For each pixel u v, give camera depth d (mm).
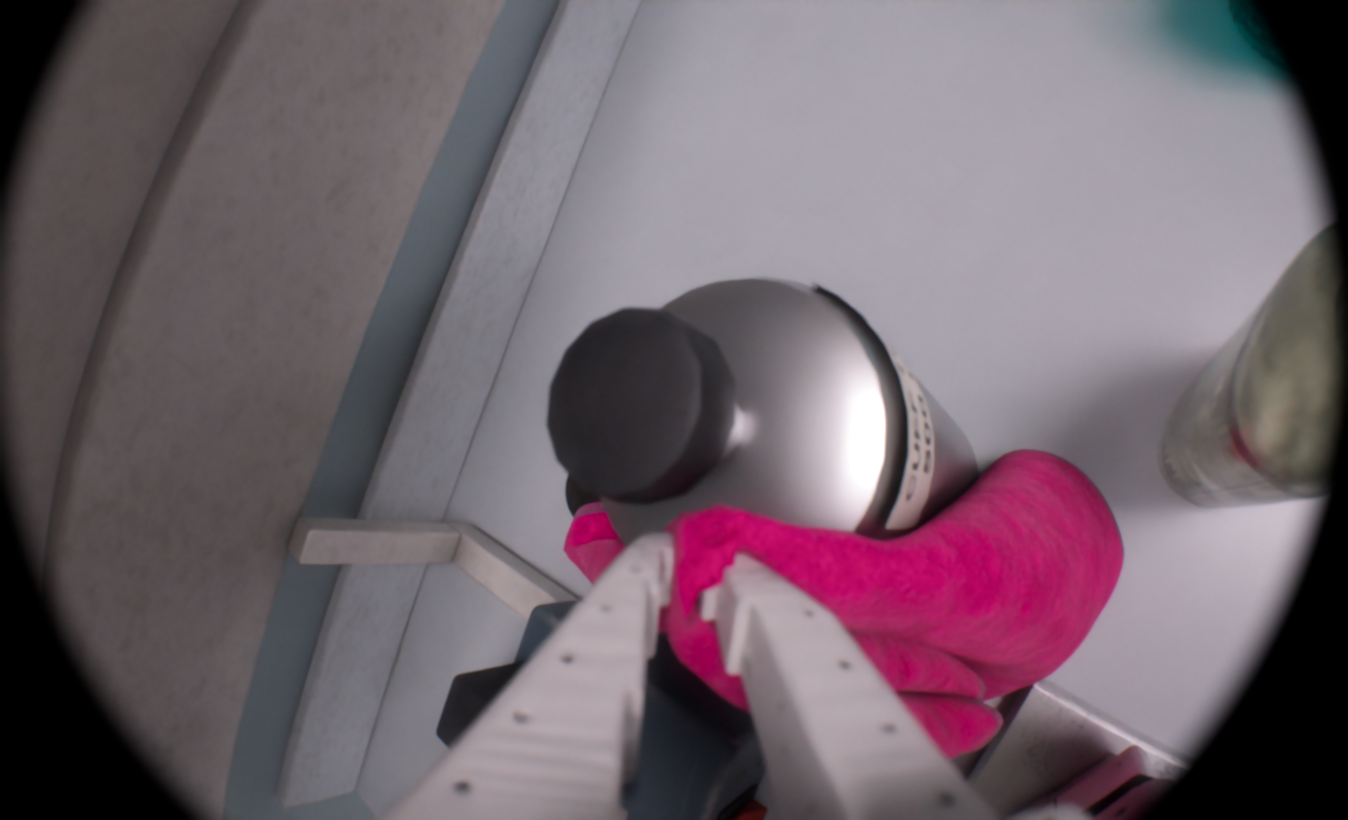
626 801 227
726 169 359
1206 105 225
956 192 279
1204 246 215
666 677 250
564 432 101
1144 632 194
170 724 250
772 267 323
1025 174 263
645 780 226
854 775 54
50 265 222
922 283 277
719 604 91
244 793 333
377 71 277
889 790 52
